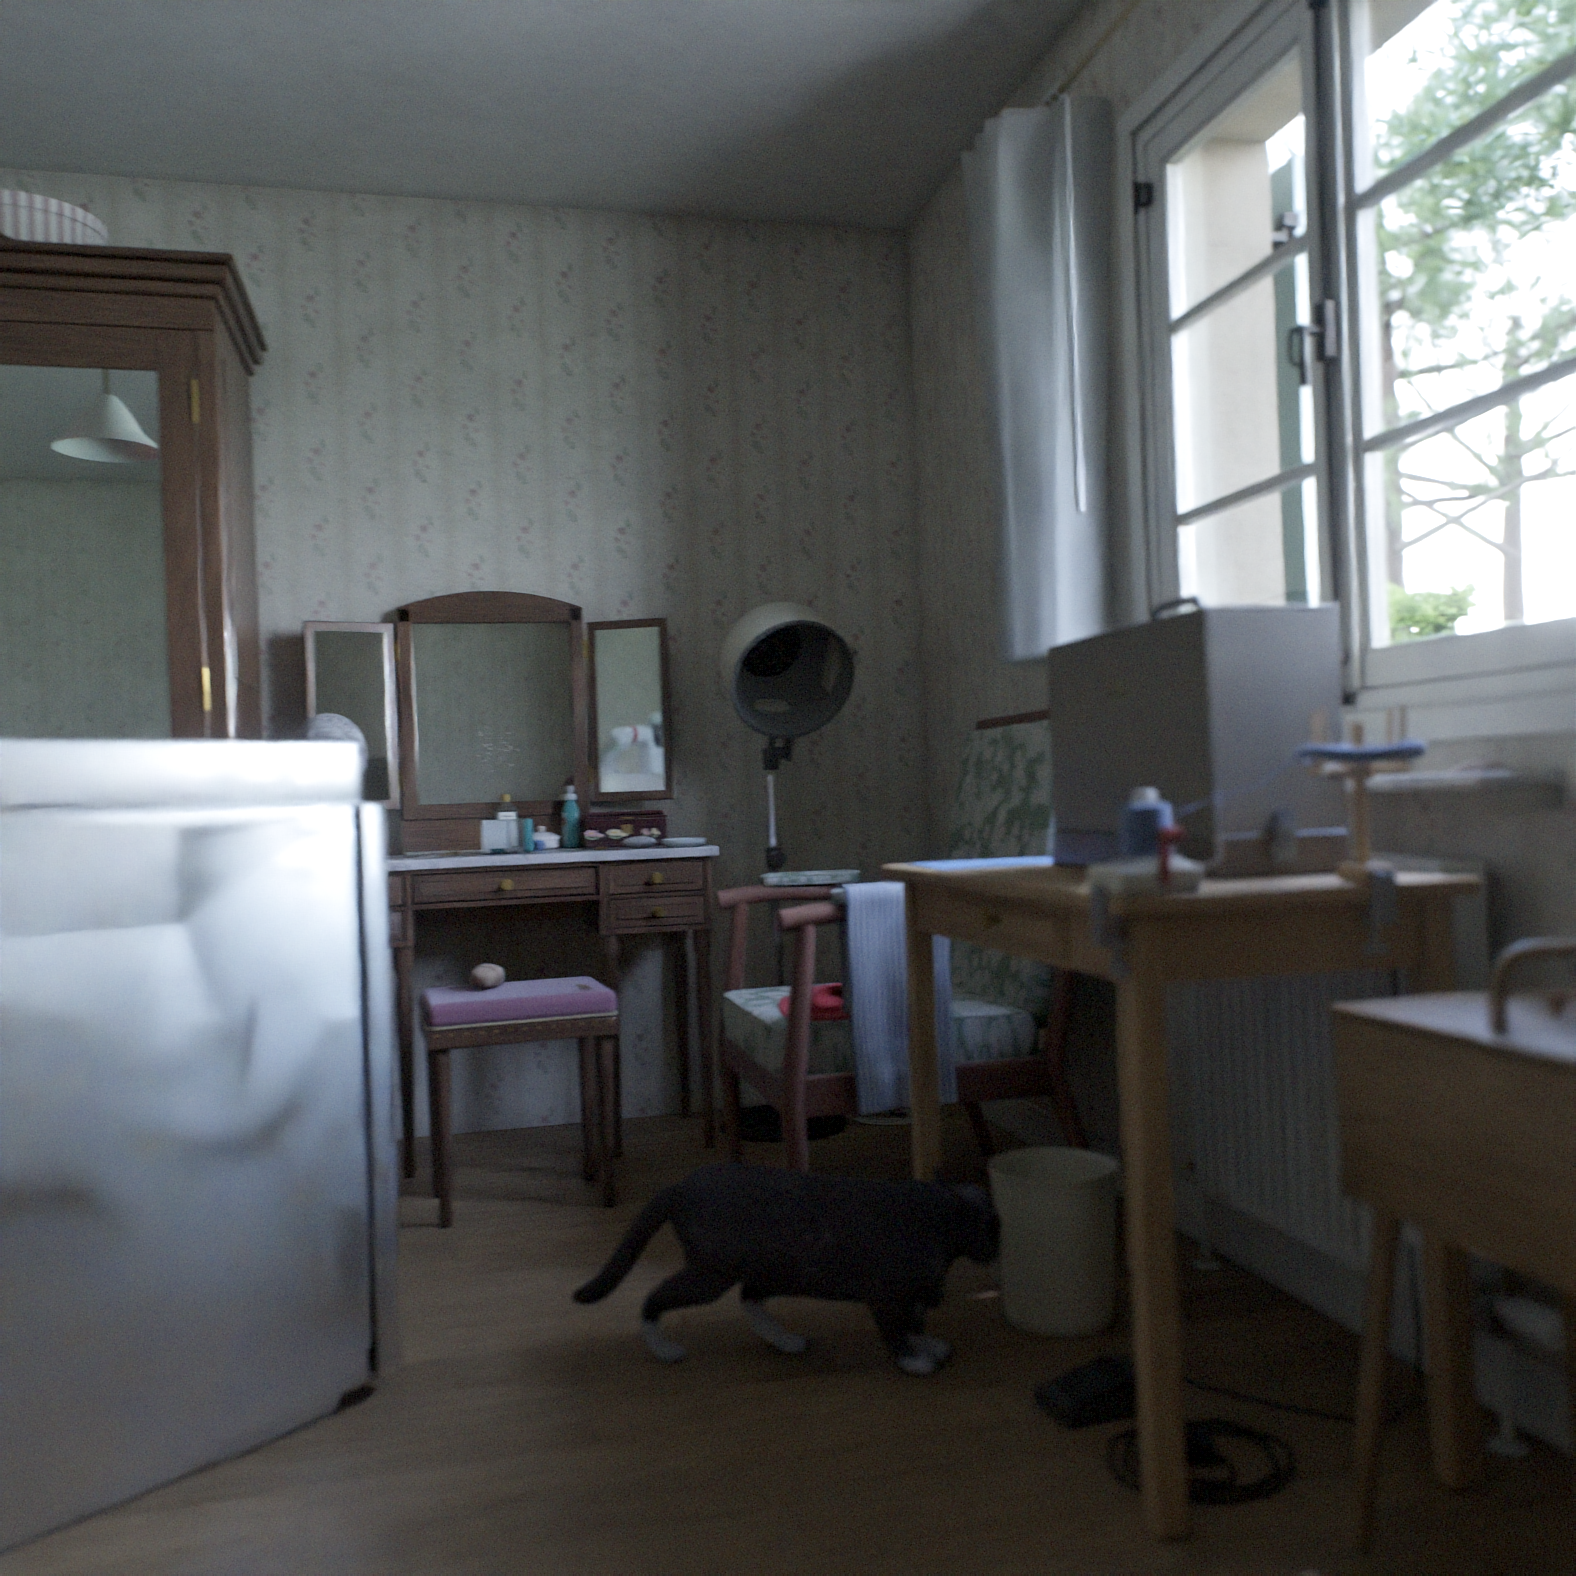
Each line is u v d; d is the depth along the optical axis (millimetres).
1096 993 3068
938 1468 1816
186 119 3329
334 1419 2033
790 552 4011
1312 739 1825
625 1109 3873
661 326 3935
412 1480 1839
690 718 3935
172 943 1856
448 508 3790
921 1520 1690
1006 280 2929
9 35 2962
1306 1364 2099
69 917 1758
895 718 4077
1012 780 2983
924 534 4046
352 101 3267
